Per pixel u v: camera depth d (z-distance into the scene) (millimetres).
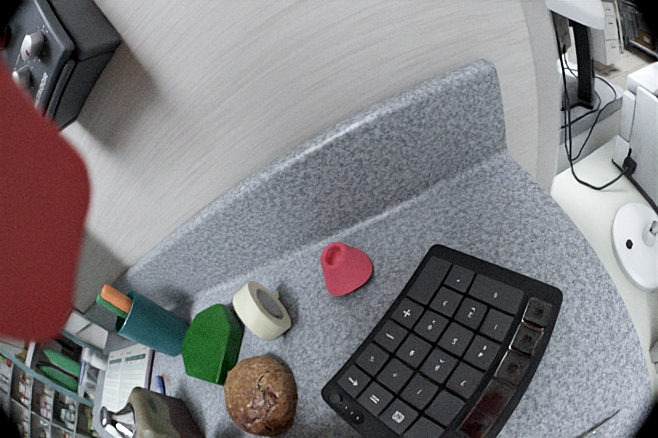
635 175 174
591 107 283
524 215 157
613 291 76
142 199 223
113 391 271
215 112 176
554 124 196
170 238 247
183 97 161
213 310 250
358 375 132
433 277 156
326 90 176
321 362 174
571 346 82
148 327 227
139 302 230
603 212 227
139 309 225
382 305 182
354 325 183
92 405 515
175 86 153
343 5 128
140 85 143
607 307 75
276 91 172
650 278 104
